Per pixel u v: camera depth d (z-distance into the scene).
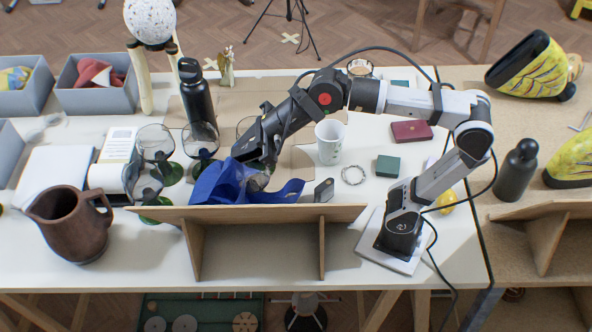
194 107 1.242
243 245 1.165
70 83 1.486
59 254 1.090
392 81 1.498
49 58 2.884
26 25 3.112
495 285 1.092
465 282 1.085
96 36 3.005
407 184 1.025
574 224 1.168
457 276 1.094
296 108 0.829
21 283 1.121
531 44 1.292
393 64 2.733
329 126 1.280
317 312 1.823
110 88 1.383
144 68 1.333
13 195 1.285
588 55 2.727
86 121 1.451
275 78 1.537
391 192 1.058
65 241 1.056
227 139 1.380
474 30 2.906
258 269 1.124
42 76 1.491
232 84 1.513
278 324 1.816
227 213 0.963
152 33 1.218
